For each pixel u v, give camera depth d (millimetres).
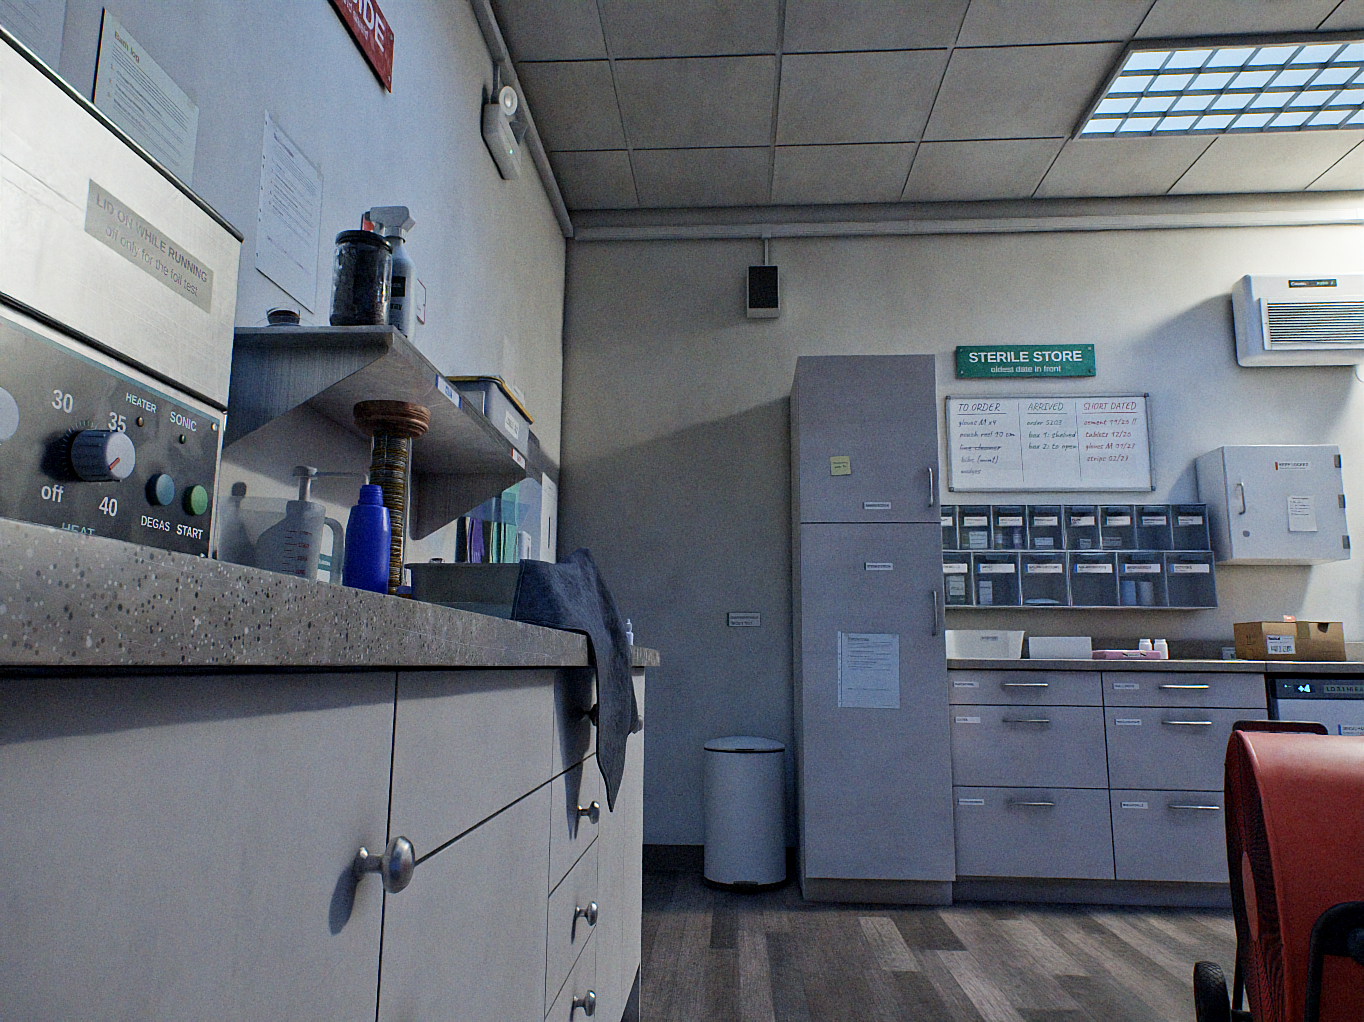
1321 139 3983
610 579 4326
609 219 4610
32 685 324
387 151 2247
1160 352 4343
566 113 3814
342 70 1994
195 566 349
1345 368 4281
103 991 360
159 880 394
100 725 358
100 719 358
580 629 1254
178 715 407
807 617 3671
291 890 510
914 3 3176
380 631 529
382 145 2215
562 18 3260
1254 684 3625
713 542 4325
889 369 3811
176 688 405
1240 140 3989
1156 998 2579
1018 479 4277
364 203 2106
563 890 1308
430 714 740
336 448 1953
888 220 4524
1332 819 1681
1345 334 4149
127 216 538
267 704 483
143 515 549
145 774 385
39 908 327
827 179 4312
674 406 4439
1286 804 1722
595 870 1605
